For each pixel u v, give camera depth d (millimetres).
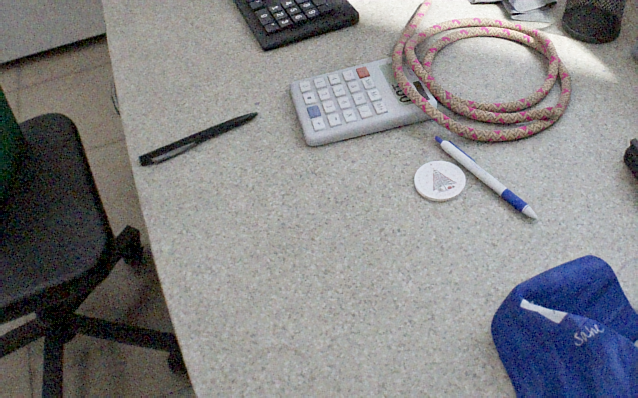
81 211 882
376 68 717
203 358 434
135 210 1444
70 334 1055
